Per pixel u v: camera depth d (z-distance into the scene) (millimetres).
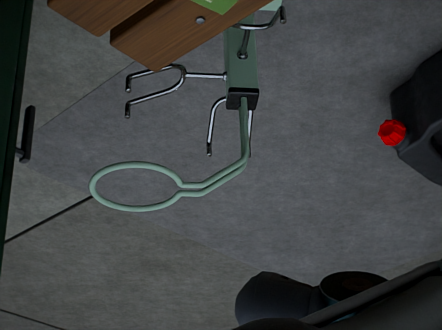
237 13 1033
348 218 2441
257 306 159
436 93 1758
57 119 1980
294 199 2337
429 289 113
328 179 2249
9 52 1318
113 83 1868
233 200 2333
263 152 2126
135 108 1951
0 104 1261
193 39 1073
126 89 1355
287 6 1670
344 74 1862
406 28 1736
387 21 1716
